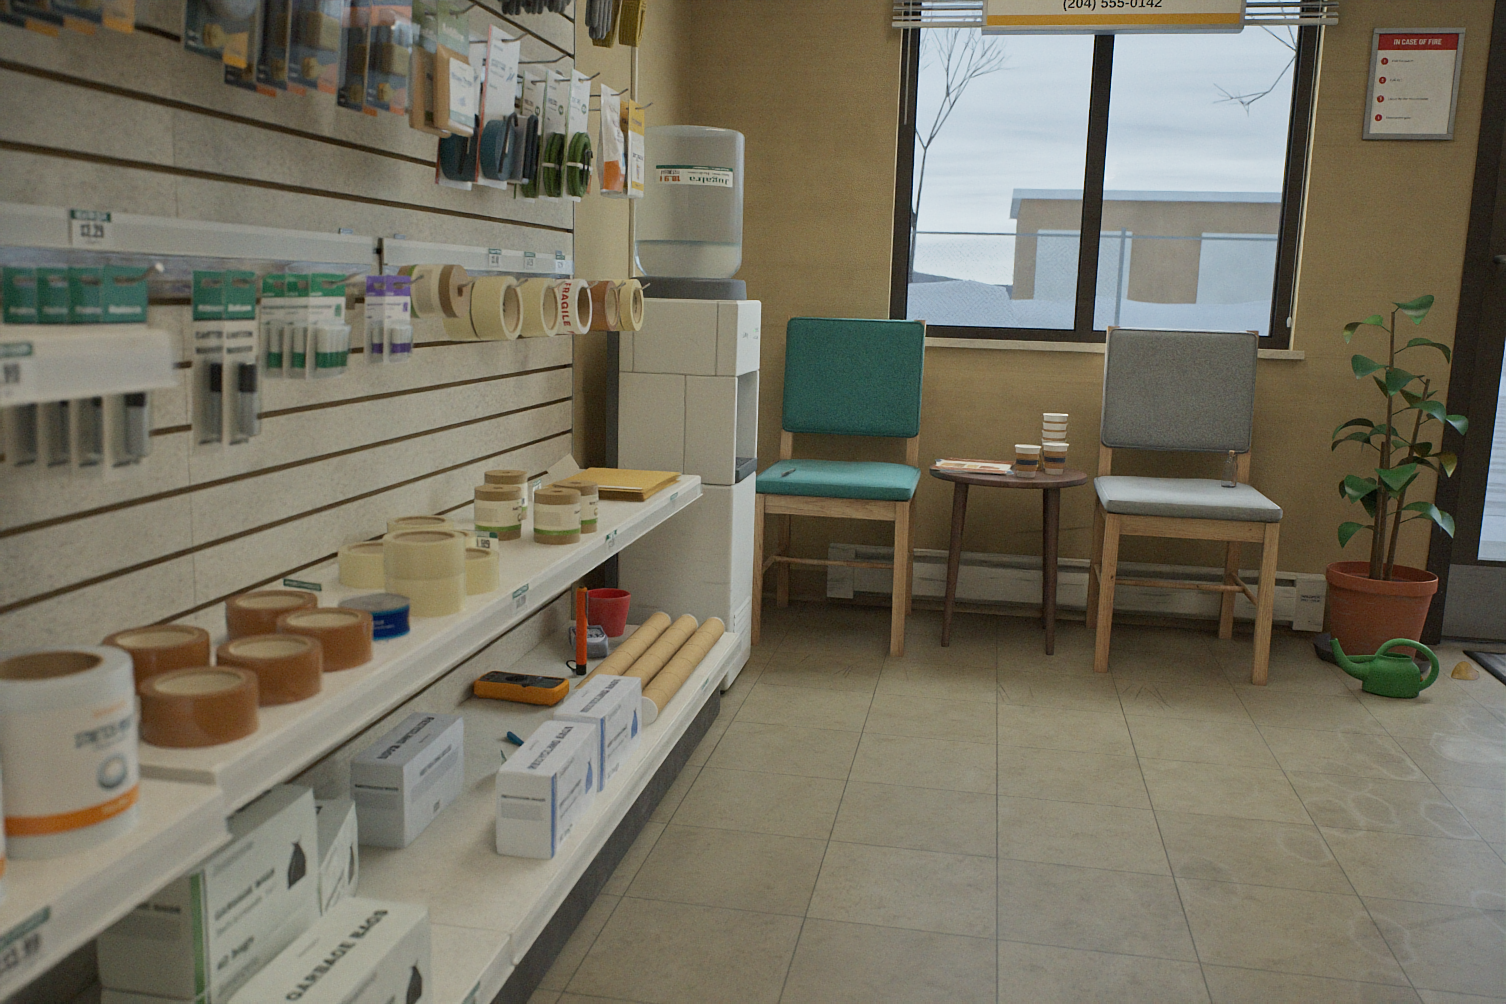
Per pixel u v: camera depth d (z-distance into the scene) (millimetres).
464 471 2430
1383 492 3607
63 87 1340
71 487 1387
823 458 4158
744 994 1859
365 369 2022
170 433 1571
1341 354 3820
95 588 1434
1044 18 3687
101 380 958
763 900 2147
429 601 1664
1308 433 3873
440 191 2253
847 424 3967
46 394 903
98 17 1153
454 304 1885
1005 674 3469
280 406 1786
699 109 4049
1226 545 3971
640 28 2730
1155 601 3973
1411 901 2210
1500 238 3734
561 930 1960
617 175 2589
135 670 1320
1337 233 3769
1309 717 3181
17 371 873
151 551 1527
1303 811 2590
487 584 1805
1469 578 3900
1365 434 3713
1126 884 2244
